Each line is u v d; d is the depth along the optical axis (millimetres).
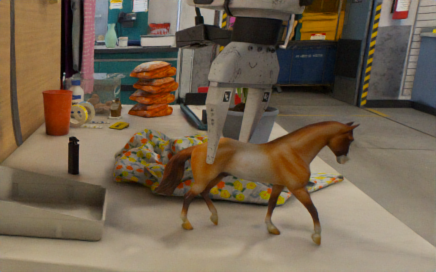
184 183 876
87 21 3191
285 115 6475
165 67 1601
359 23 6898
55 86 1775
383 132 5425
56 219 713
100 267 641
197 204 852
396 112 6458
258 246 694
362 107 6829
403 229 749
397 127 5638
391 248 690
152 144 1058
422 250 685
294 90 8590
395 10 6446
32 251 686
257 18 664
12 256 672
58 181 863
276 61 717
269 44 670
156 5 7162
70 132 1432
